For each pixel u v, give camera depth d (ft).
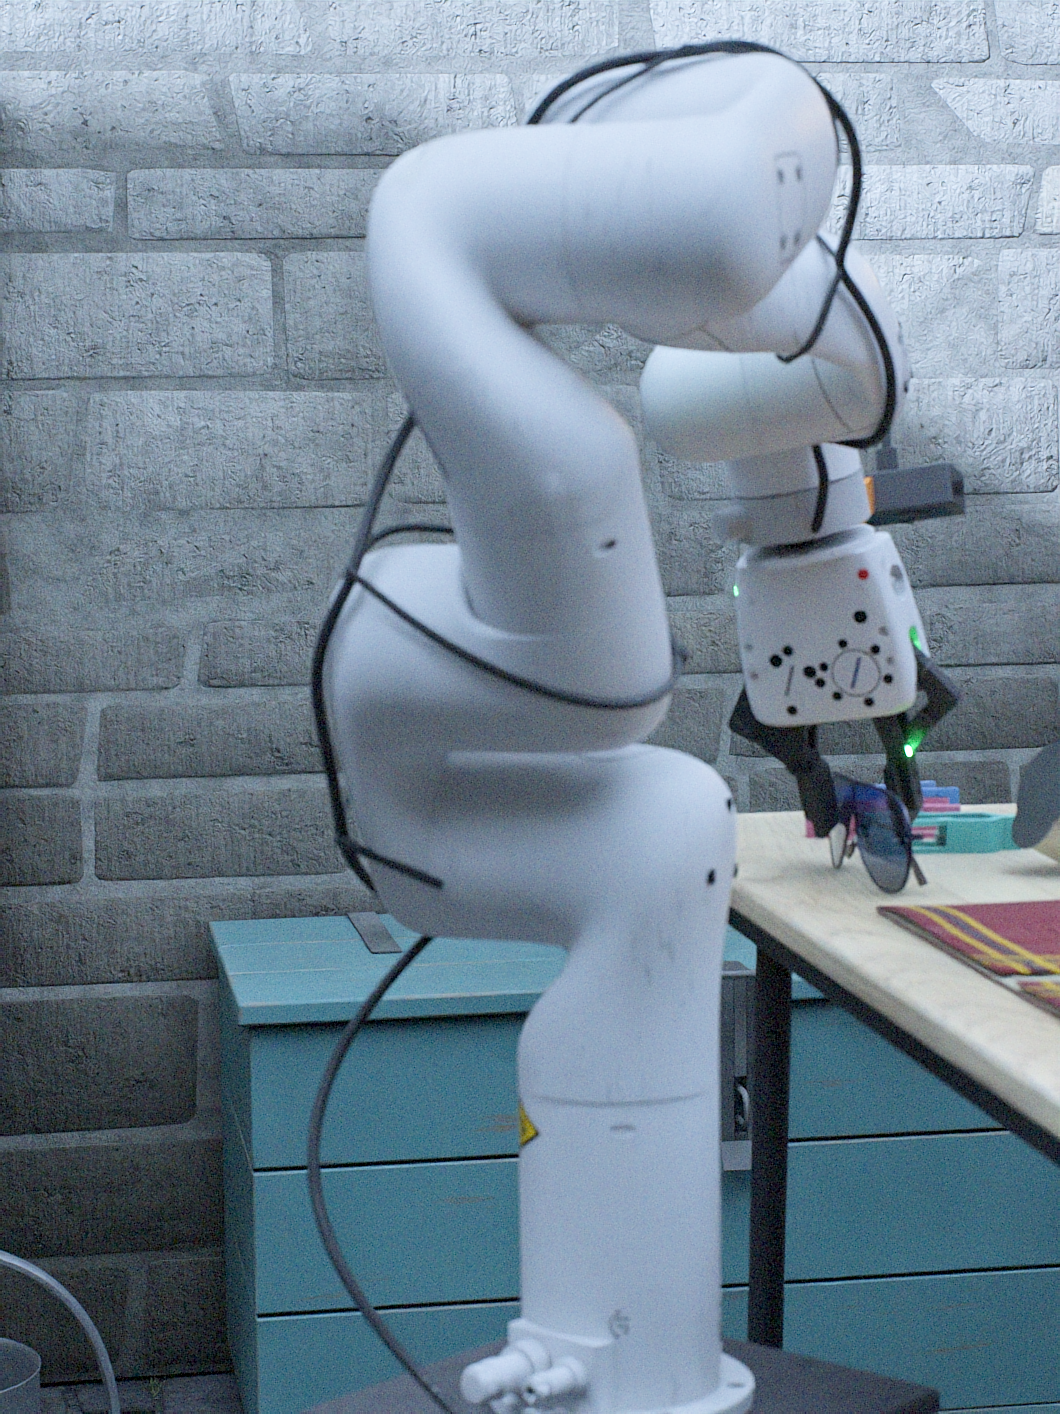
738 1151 9.219
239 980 9.318
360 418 10.364
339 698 4.507
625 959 4.543
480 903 4.637
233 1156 9.898
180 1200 10.515
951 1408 9.497
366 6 10.236
